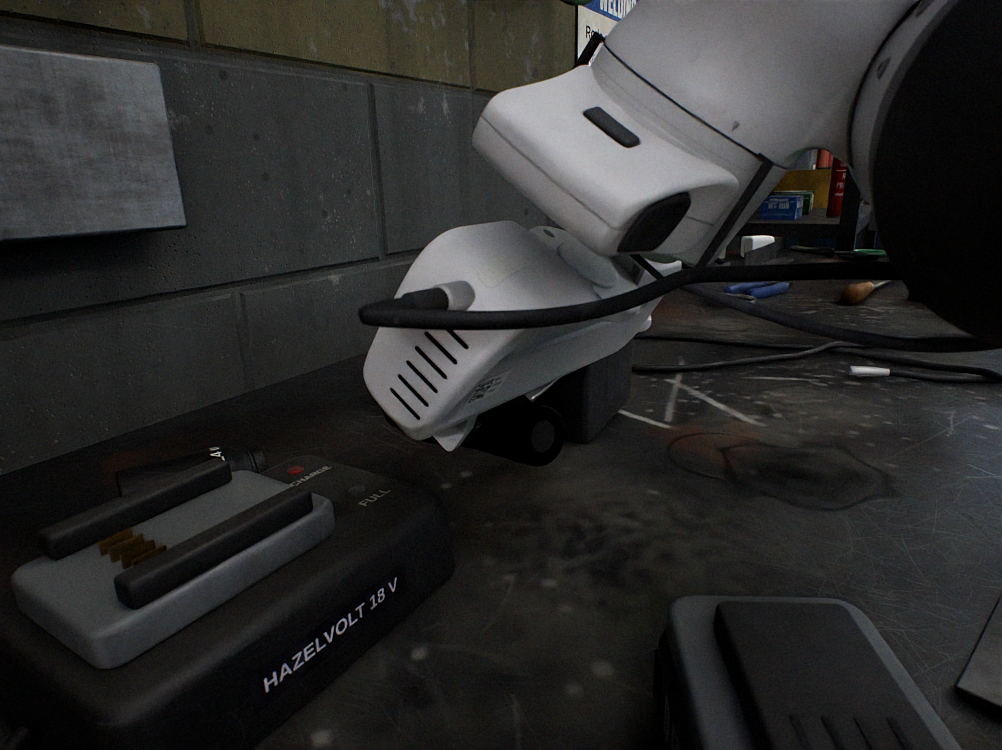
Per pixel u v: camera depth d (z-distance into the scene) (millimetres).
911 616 282
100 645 197
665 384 598
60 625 207
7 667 220
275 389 616
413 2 731
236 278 589
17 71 395
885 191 150
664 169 205
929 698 239
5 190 398
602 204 189
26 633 220
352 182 692
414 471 435
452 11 790
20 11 425
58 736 204
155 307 532
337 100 659
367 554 265
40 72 405
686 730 188
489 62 868
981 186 129
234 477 295
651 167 203
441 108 797
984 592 297
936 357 657
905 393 557
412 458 456
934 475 409
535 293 226
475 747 224
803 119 219
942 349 192
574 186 192
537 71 973
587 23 1073
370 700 245
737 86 207
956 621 279
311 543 262
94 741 188
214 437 504
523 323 194
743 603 205
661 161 208
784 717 162
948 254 142
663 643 224
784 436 475
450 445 321
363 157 700
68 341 477
